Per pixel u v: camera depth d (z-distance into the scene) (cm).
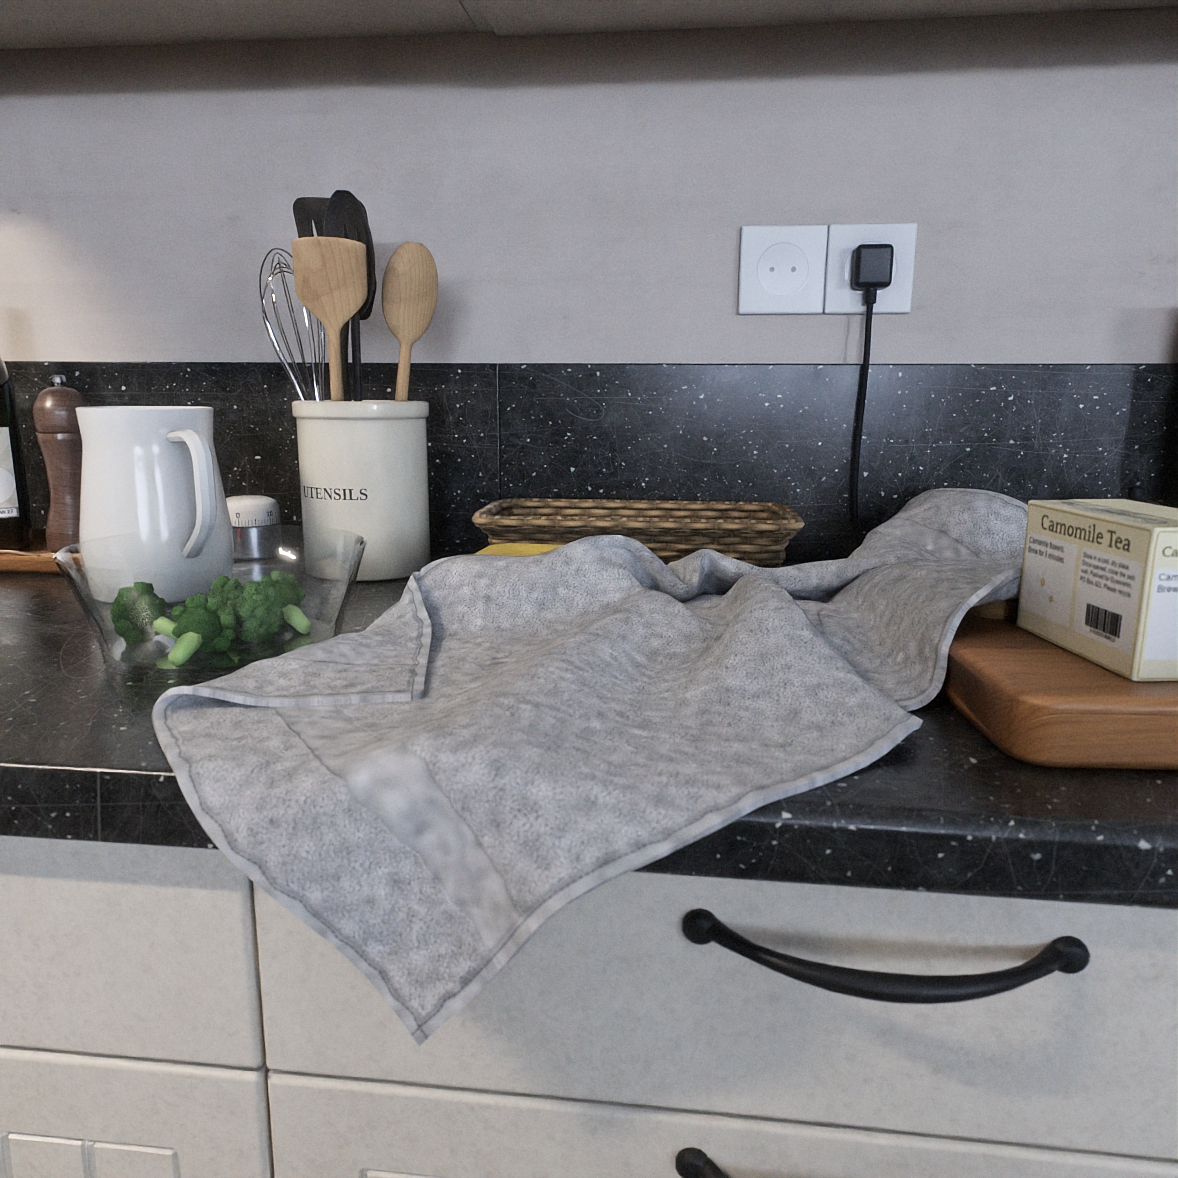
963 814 38.8
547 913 36.4
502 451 98.2
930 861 38.8
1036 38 85.8
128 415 72.3
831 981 38.6
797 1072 43.9
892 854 38.9
